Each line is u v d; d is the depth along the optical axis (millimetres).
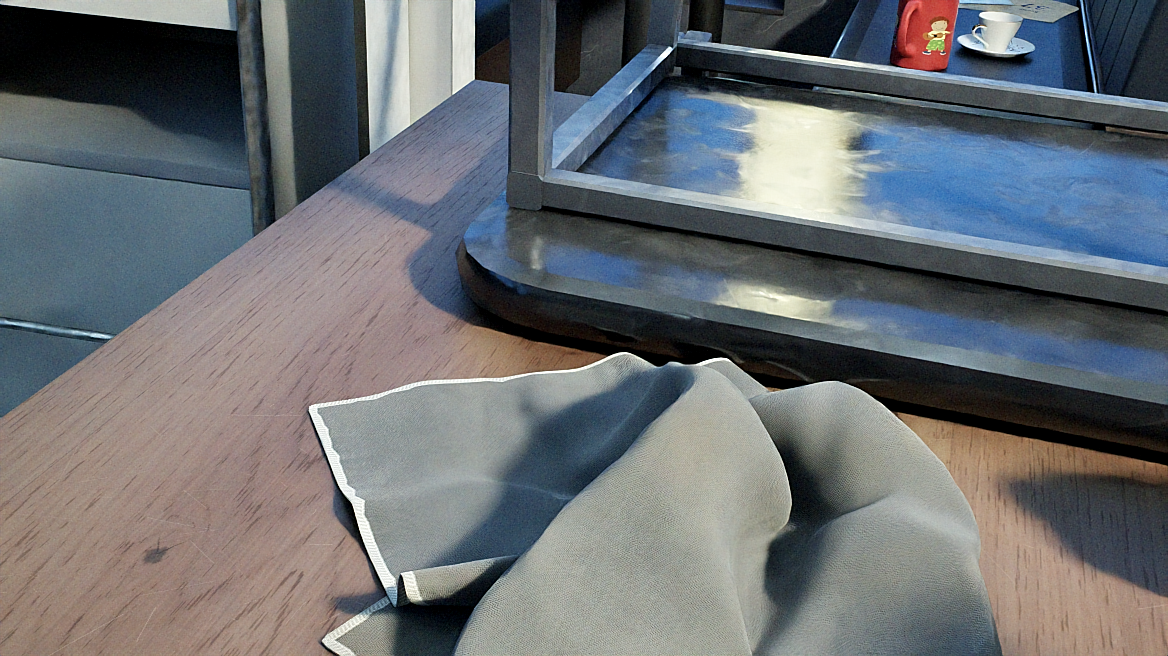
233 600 427
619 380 555
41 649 402
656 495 415
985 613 403
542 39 628
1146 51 1863
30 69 1455
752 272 613
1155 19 1843
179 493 479
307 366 569
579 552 407
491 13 2456
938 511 454
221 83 1444
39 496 473
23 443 503
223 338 588
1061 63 2238
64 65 1475
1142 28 1874
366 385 558
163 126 1310
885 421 477
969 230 677
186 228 1254
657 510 413
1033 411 541
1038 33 2419
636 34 2316
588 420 522
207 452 504
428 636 415
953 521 451
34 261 1310
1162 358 558
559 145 699
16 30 1497
